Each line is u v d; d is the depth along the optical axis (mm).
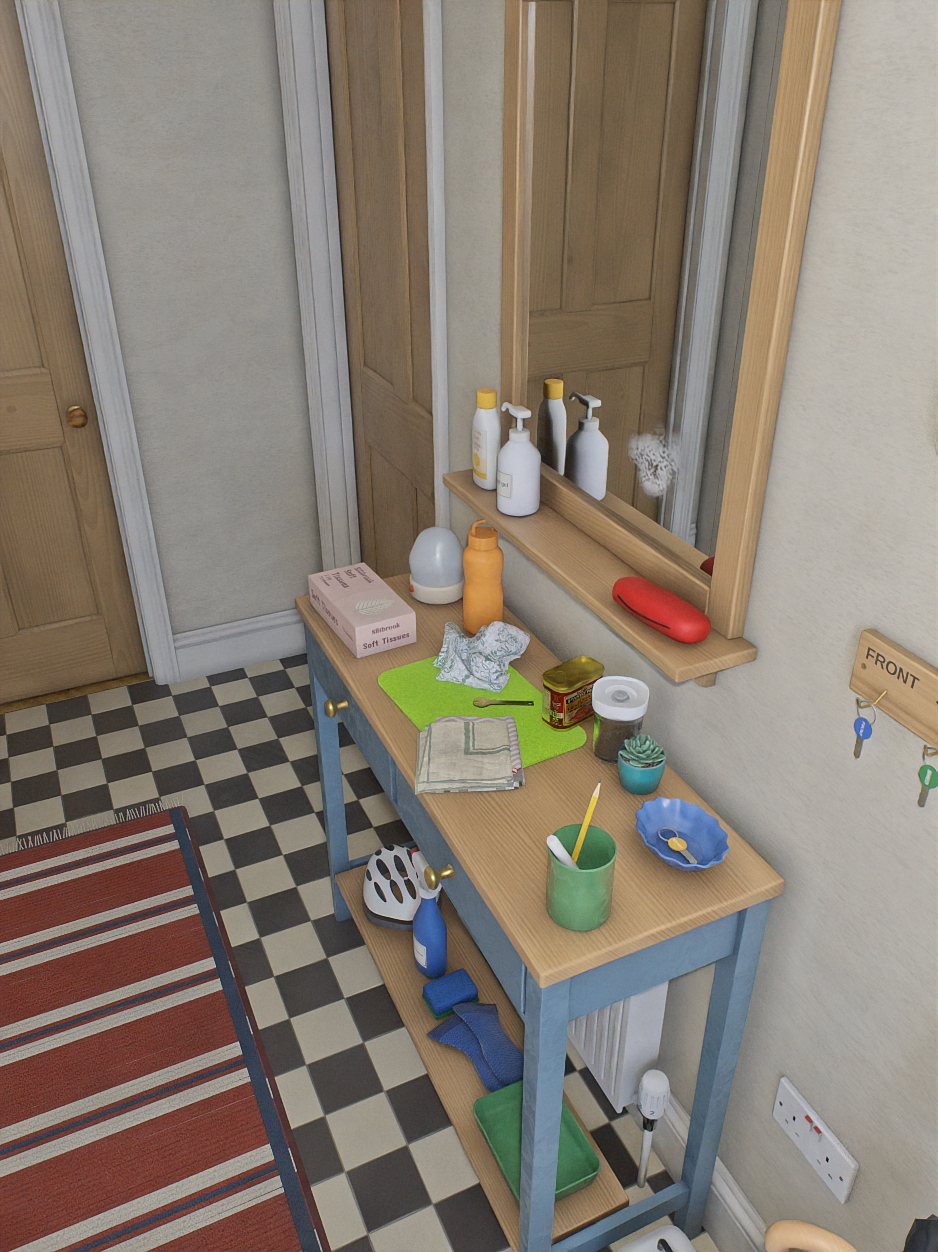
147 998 2113
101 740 2916
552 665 1699
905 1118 1190
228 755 2853
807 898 1271
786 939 1333
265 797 2692
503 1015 1897
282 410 2937
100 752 2869
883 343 970
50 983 2146
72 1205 1733
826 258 1013
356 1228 1706
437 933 1914
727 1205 1602
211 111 2503
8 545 2868
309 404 2873
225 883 2414
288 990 2138
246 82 2506
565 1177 1621
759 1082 1473
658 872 1271
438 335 1919
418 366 2344
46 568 2946
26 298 2600
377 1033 2044
